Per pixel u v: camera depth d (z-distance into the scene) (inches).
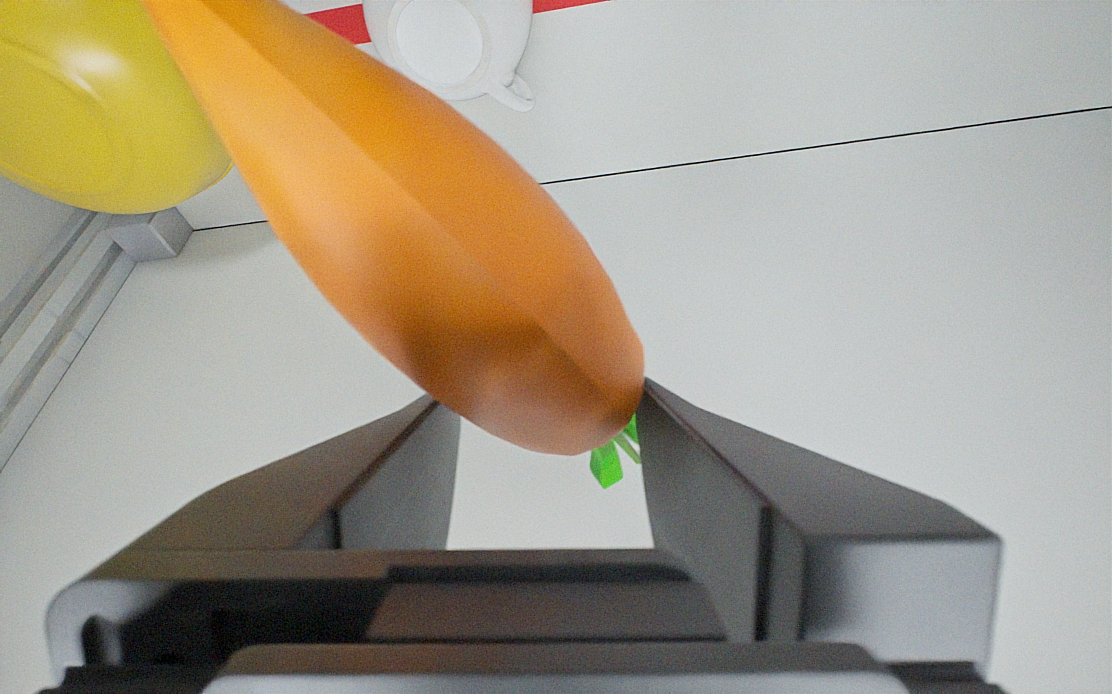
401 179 2.79
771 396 11.74
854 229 14.19
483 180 3.08
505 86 13.59
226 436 13.53
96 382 15.46
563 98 15.35
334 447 3.37
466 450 12.18
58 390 15.52
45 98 11.45
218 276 17.45
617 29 13.94
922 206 14.28
